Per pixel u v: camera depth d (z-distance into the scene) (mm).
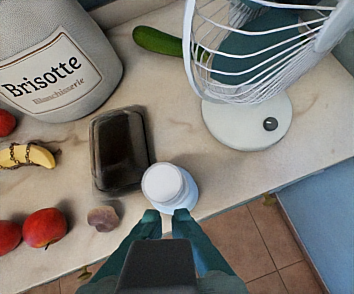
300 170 360
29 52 303
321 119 385
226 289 98
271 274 1061
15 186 436
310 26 457
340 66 416
